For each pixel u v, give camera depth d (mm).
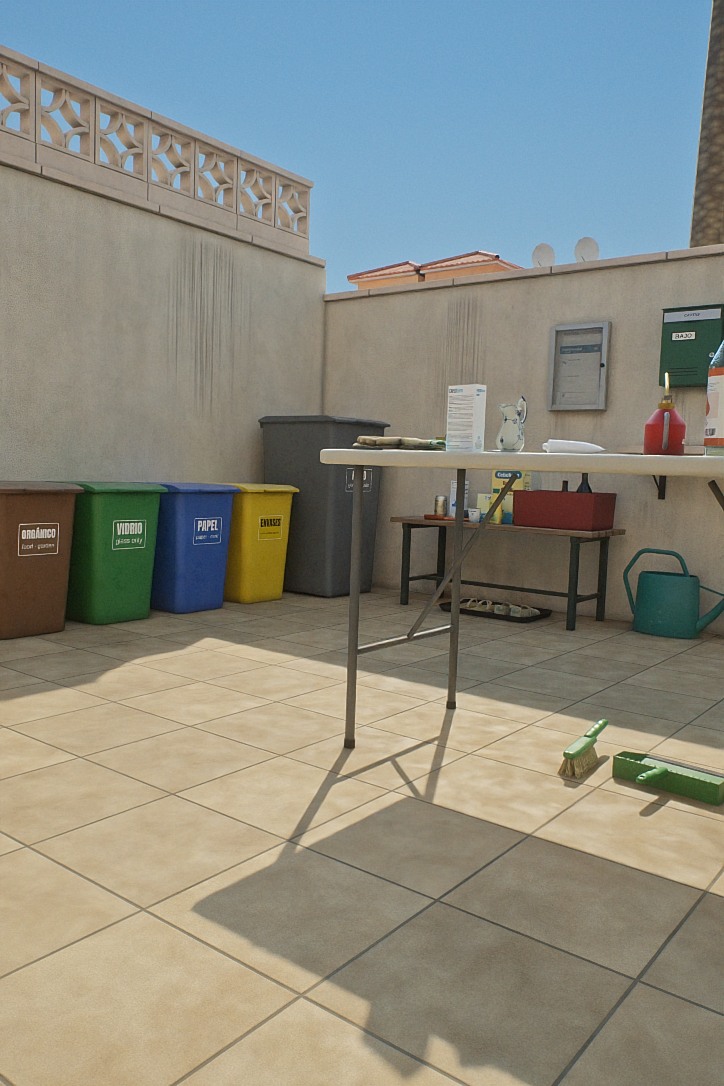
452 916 1330
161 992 1114
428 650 3290
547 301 4296
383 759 2038
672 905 1389
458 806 1768
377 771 1956
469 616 4097
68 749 2031
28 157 3665
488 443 4537
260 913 1319
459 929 1293
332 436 4392
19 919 1278
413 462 1896
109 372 4007
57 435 3817
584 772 1984
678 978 1186
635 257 3988
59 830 1588
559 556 4314
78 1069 969
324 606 4241
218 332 4523
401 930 1285
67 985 1122
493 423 4513
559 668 3062
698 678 2983
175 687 2622
